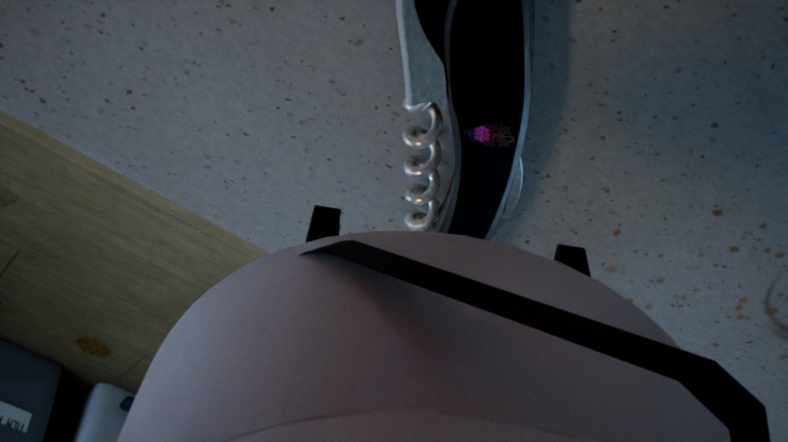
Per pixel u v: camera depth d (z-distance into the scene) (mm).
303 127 239
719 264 258
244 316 106
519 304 90
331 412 88
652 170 233
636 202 243
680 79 209
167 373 106
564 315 87
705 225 246
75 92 242
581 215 250
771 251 250
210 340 105
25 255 2119
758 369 296
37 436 2415
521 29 187
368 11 207
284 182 258
